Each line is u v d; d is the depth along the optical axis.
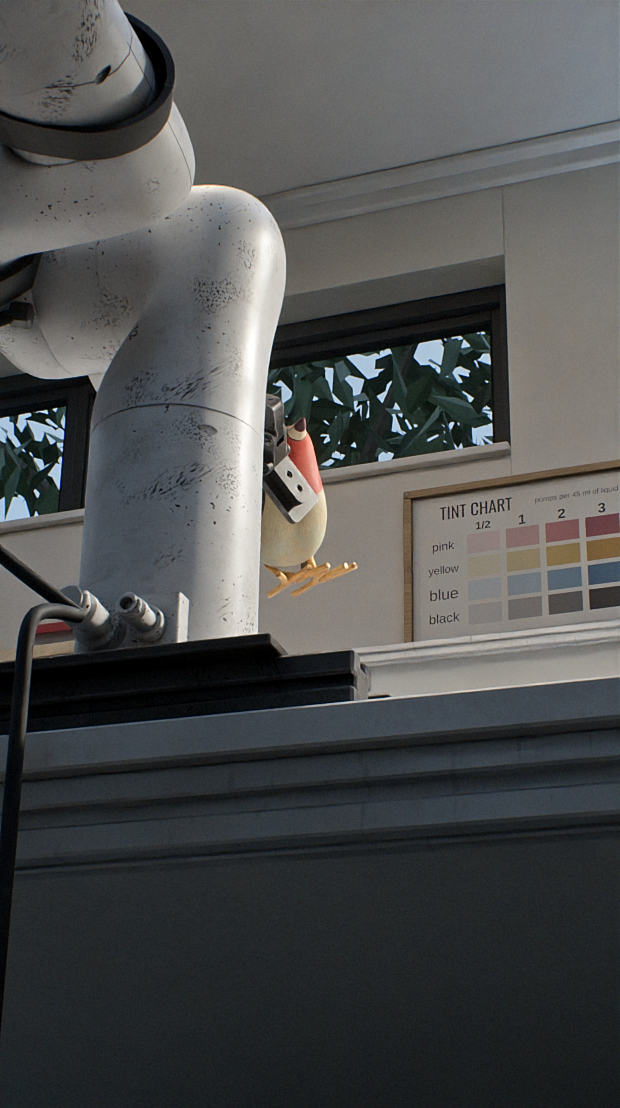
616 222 3.210
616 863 0.985
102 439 0.977
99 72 0.886
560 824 0.787
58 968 1.245
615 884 1.025
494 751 0.798
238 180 3.412
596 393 3.089
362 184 3.382
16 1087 1.727
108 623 0.901
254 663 0.854
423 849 0.825
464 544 3.055
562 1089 1.694
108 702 0.876
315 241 3.427
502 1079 1.647
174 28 3.036
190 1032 1.456
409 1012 1.369
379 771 0.811
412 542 3.090
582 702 0.784
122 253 1.016
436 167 3.335
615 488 2.998
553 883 1.025
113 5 0.888
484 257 3.279
